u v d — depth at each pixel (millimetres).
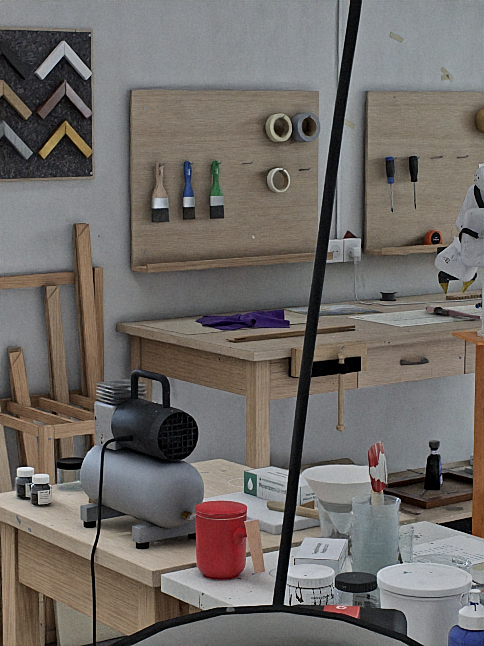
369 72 6208
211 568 2688
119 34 5536
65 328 5539
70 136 5425
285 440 6166
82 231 5481
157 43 5630
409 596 2258
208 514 2676
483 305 5214
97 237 5574
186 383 5864
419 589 2251
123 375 5700
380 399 6429
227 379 5214
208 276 5868
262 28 5887
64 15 5403
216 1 5756
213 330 5456
